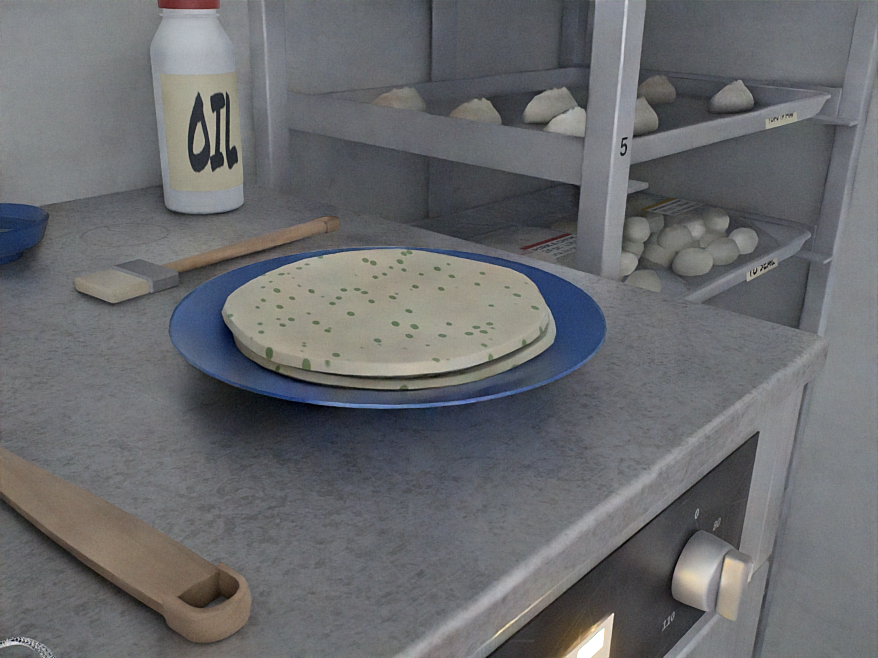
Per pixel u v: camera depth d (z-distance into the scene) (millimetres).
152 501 309
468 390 360
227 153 658
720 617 476
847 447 1072
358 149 933
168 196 667
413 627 252
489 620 269
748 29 1020
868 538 1085
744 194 1075
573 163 622
